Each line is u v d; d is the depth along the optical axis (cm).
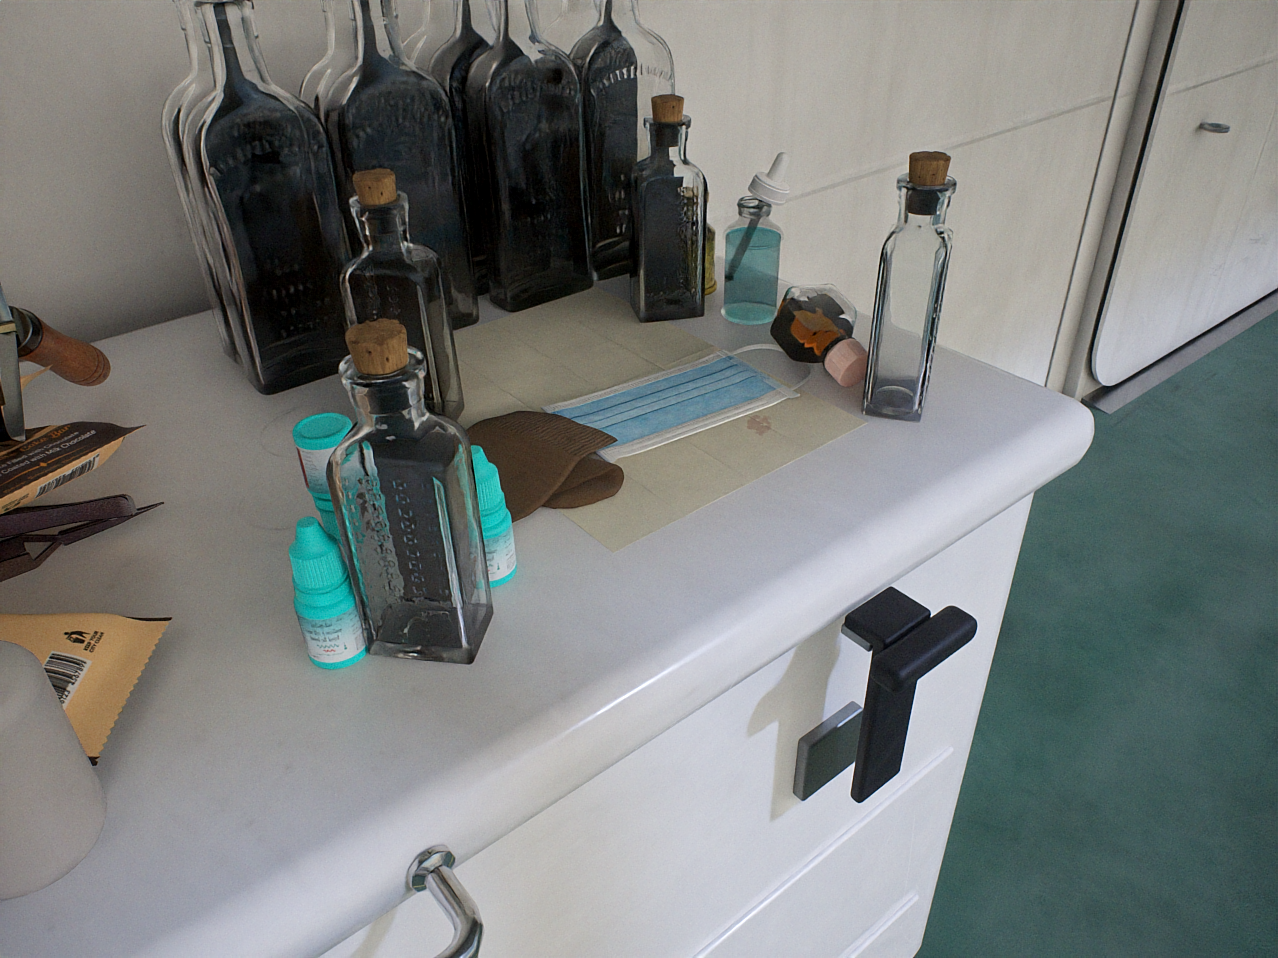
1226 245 182.1
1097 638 125.9
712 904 53.6
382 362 33.0
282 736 36.8
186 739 36.8
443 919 38.4
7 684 28.6
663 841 47.0
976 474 50.7
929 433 53.5
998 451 52.2
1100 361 168.6
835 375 57.1
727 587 43.3
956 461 51.2
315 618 38.0
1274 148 176.8
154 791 34.8
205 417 56.5
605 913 46.4
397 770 35.4
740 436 53.6
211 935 30.6
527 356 62.0
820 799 56.7
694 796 47.0
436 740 36.5
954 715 64.8
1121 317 166.3
